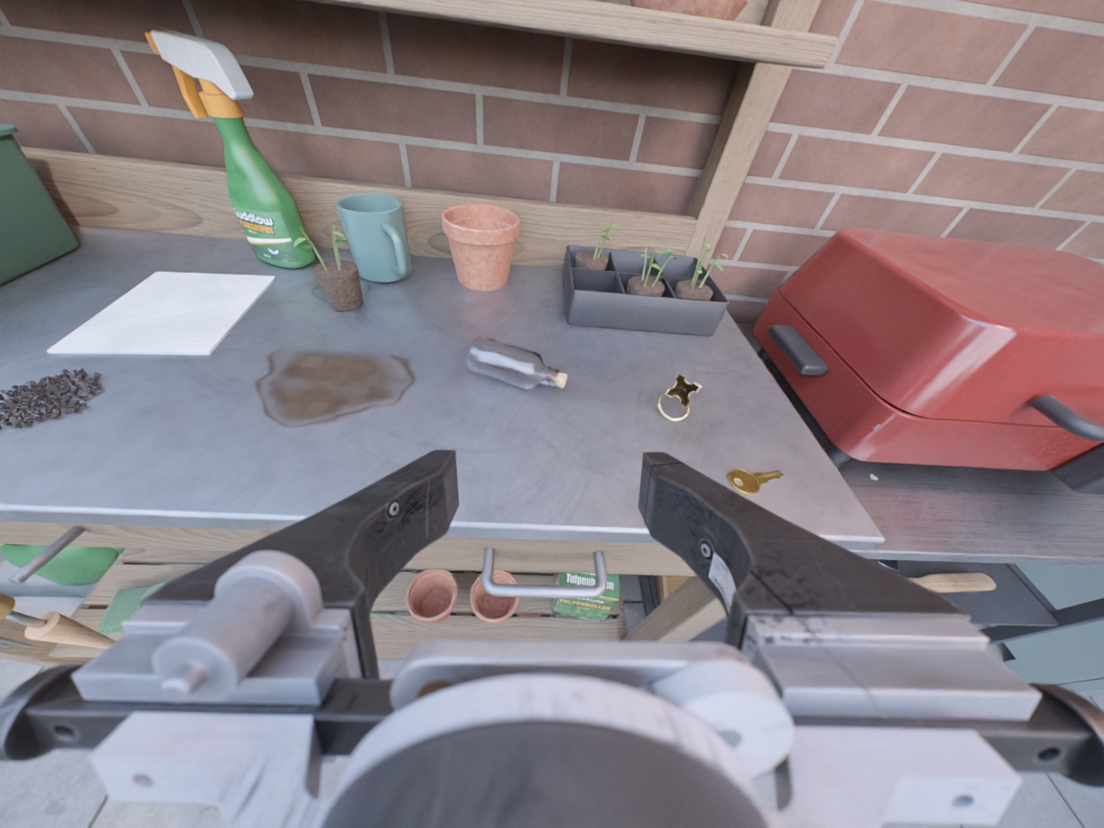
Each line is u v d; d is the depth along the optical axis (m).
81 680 0.058
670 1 0.313
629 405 0.371
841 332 0.449
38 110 0.474
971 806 0.051
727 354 0.454
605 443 0.332
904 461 0.431
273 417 0.316
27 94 0.463
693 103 0.474
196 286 0.441
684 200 0.557
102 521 0.254
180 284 0.441
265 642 0.057
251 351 0.373
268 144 0.502
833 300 0.468
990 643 0.755
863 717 0.058
